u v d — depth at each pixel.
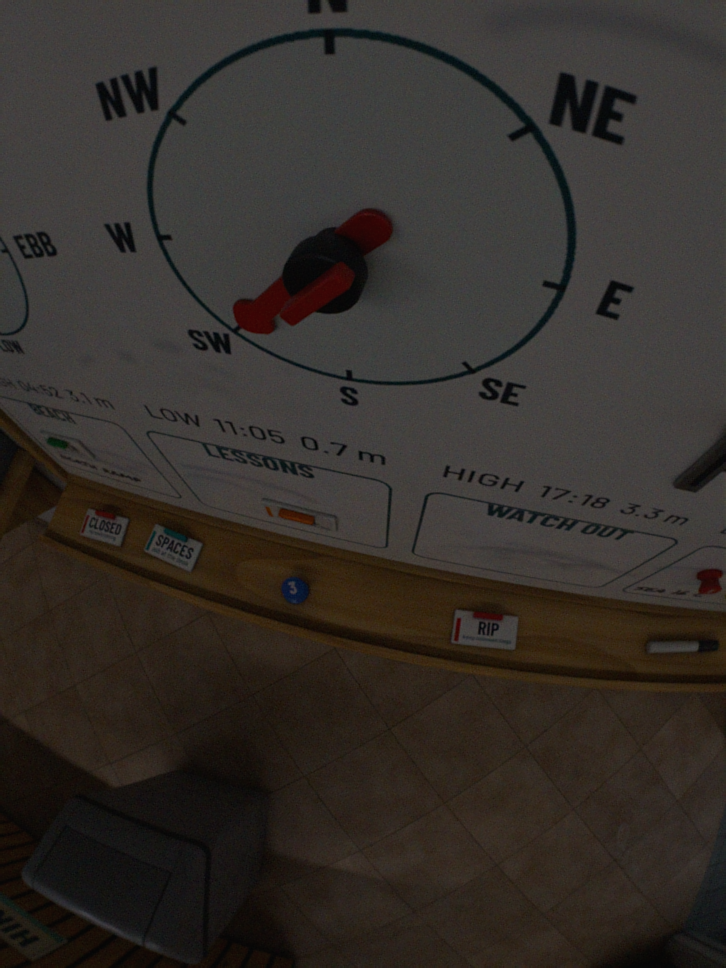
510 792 1.213
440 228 0.170
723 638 0.540
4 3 0.057
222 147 0.148
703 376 0.197
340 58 0.110
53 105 0.120
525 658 0.543
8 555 1.525
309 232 0.184
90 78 0.111
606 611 0.570
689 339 0.180
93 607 1.463
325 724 1.329
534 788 1.216
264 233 0.188
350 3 0.090
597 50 0.087
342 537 0.557
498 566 0.531
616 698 1.355
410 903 1.007
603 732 1.298
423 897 1.020
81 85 0.113
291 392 0.301
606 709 1.338
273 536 0.608
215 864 0.678
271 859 1.078
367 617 0.568
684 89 0.087
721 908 0.795
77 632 1.410
